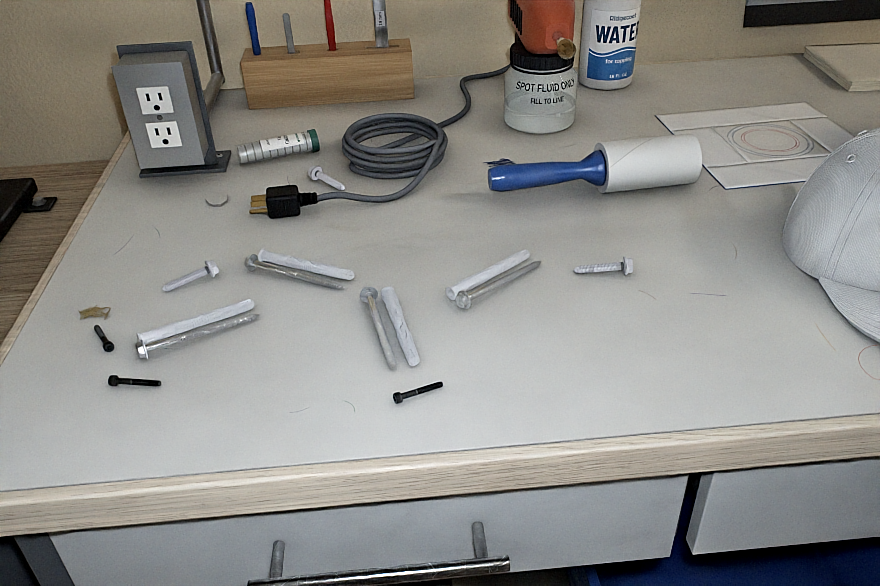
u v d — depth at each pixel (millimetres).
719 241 747
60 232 1002
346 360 620
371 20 1124
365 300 681
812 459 559
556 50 873
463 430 552
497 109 1033
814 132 937
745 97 1039
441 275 715
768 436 541
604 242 752
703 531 656
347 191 856
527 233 770
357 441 547
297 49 1059
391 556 638
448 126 992
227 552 616
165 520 536
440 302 680
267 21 1112
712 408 562
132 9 1086
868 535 681
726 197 817
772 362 601
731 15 1166
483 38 1153
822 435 545
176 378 609
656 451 539
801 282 687
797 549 1242
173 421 570
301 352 630
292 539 614
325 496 536
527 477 543
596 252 738
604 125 979
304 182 877
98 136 1188
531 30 876
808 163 871
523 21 891
